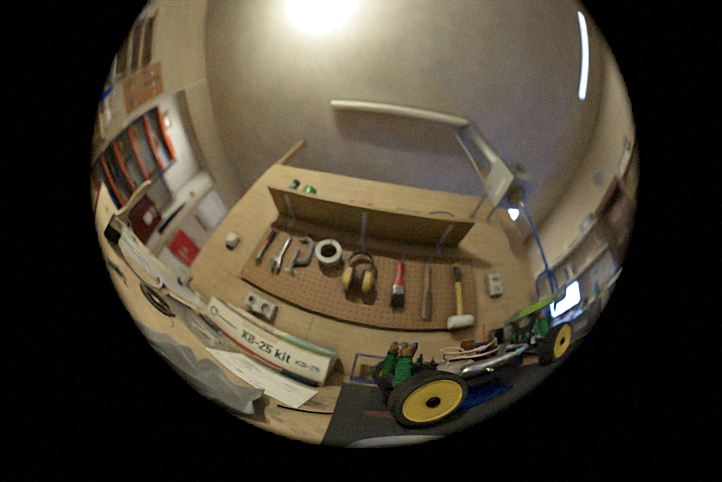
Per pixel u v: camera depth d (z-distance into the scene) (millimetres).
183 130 1983
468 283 594
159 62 542
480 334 385
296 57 1229
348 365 342
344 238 834
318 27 1048
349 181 1208
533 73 816
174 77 886
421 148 1533
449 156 1514
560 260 959
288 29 1068
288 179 1187
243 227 806
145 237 886
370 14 938
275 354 219
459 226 692
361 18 968
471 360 154
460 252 761
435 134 1424
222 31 1032
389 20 946
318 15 980
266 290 555
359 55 1160
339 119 1528
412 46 1040
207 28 966
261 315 454
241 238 745
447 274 647
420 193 1138
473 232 861
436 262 704
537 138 1127
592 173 716
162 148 1420
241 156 2111
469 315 435
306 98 1457
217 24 960
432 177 1692
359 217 776
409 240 816
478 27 793
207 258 585
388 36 1028
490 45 848
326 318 504
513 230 839
